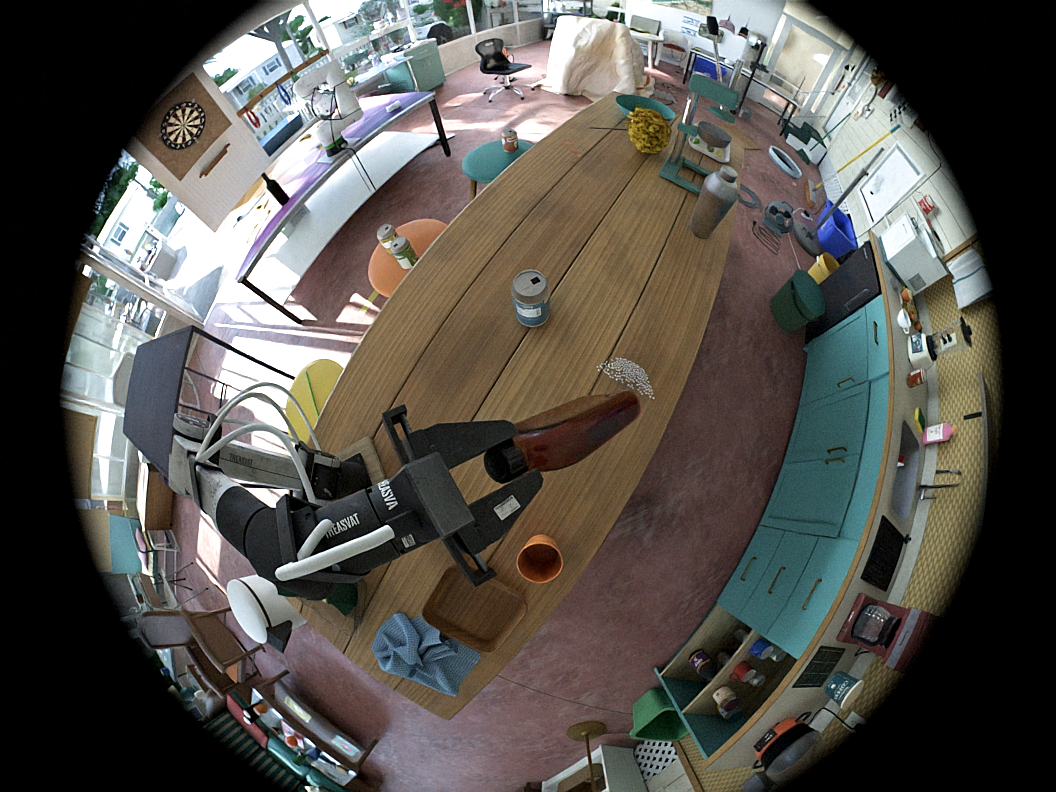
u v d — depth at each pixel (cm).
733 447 143.8
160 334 130.4
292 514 16.0
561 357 63.1
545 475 58.1
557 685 116.0
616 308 65.0
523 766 90.5
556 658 121.8
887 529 43.7
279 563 13.1
